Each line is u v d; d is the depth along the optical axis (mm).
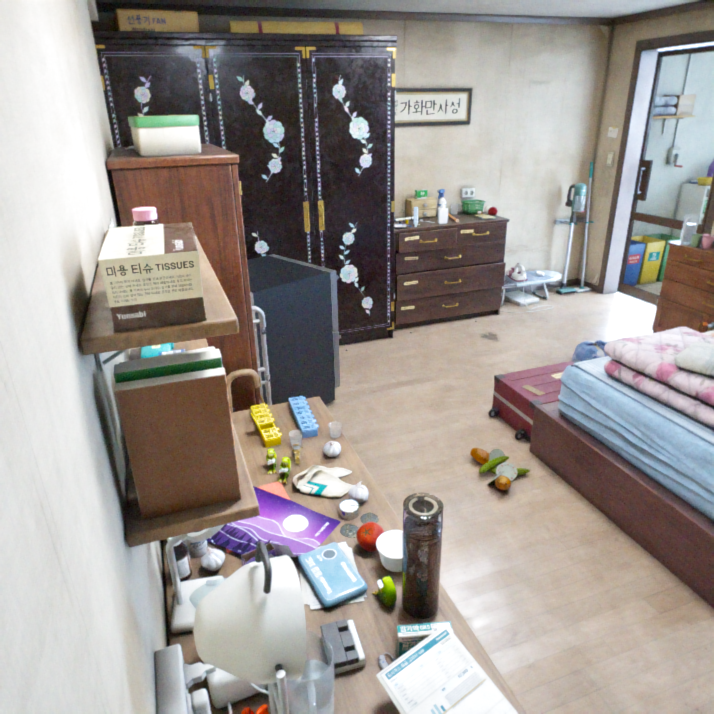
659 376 2227
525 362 3942
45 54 759
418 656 964
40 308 475
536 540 2335
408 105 4356
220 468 772
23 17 632
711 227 4157
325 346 3267
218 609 633
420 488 2671
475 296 4670
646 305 4977
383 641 1064
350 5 3769
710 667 1796
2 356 348
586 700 1706
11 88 505
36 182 549
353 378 3772
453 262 4477
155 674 824
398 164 4520
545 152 4936
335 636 1042
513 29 4430
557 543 2317
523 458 2877
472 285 4589
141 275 632
